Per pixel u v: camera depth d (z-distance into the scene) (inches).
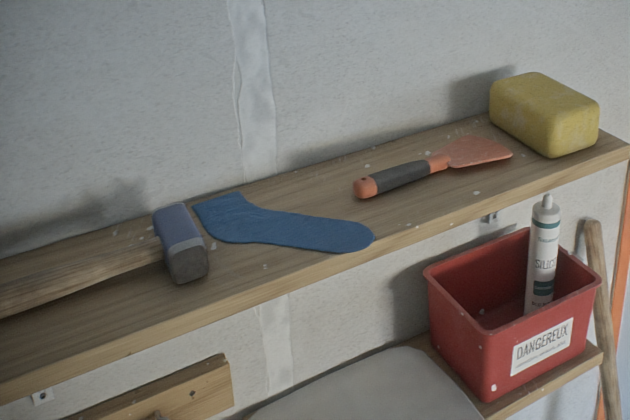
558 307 44.89
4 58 30.45
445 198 37.39
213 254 33.13
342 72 39.99
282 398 44.67
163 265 32.41
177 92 35.12
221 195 37.73
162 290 30.85
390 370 46.72
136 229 34.96
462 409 43.85
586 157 41.27
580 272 47.86
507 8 45.18
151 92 34.41
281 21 36.93
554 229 46.22
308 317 44.50
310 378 46.29
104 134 33.83
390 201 37.15
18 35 30.45
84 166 33.81
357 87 40.88
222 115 36.84
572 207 55.62
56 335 28.42
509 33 45.97
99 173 34.31
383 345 49.03
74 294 30.64
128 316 29.39
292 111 39.04
